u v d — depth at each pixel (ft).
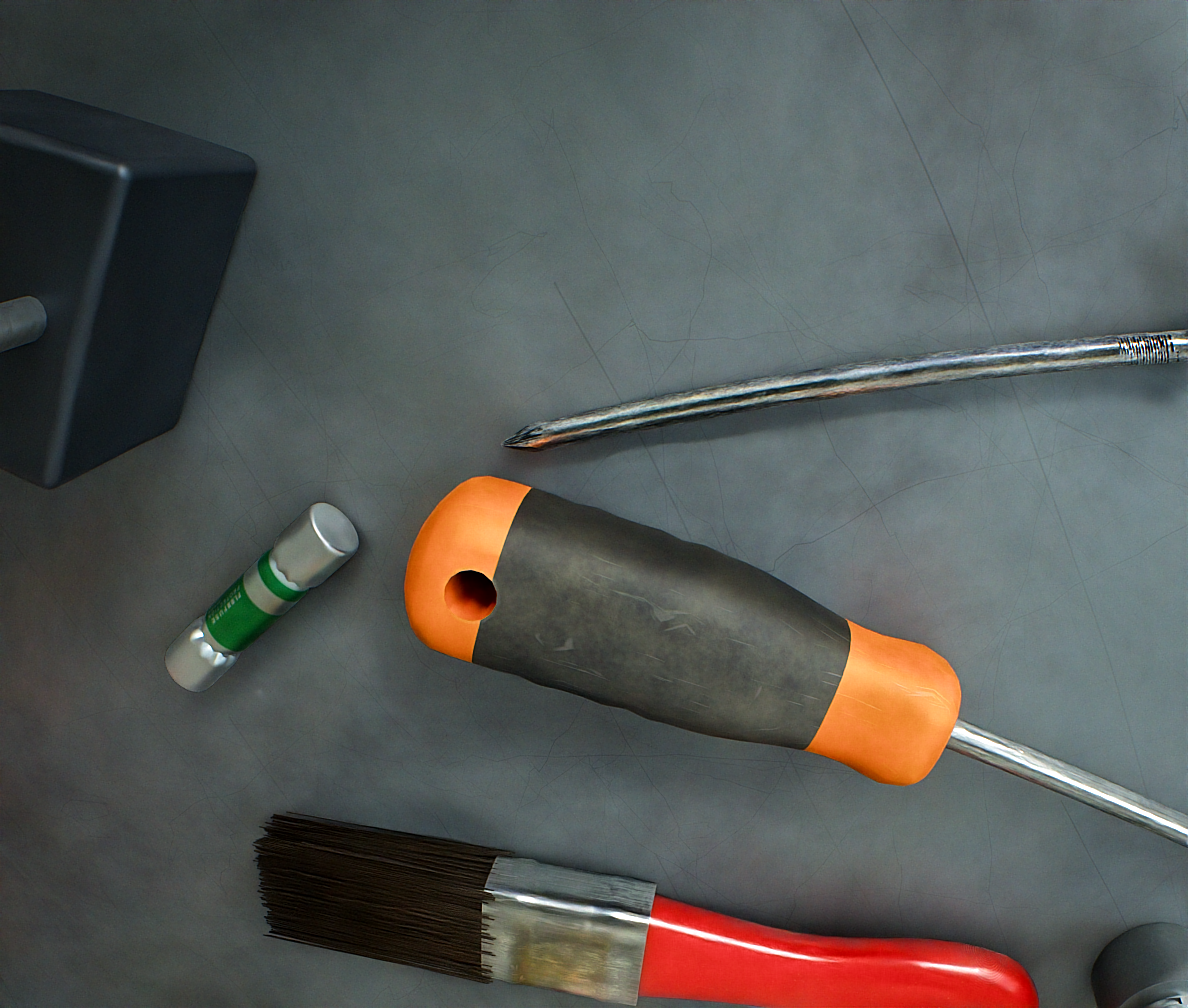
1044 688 0.634
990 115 0.433
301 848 0.759
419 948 0.792
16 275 0.420
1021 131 0.434
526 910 0.746
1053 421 0.531
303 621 0.692
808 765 0.699
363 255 0.533
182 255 0.483
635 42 0.439
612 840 0.764
